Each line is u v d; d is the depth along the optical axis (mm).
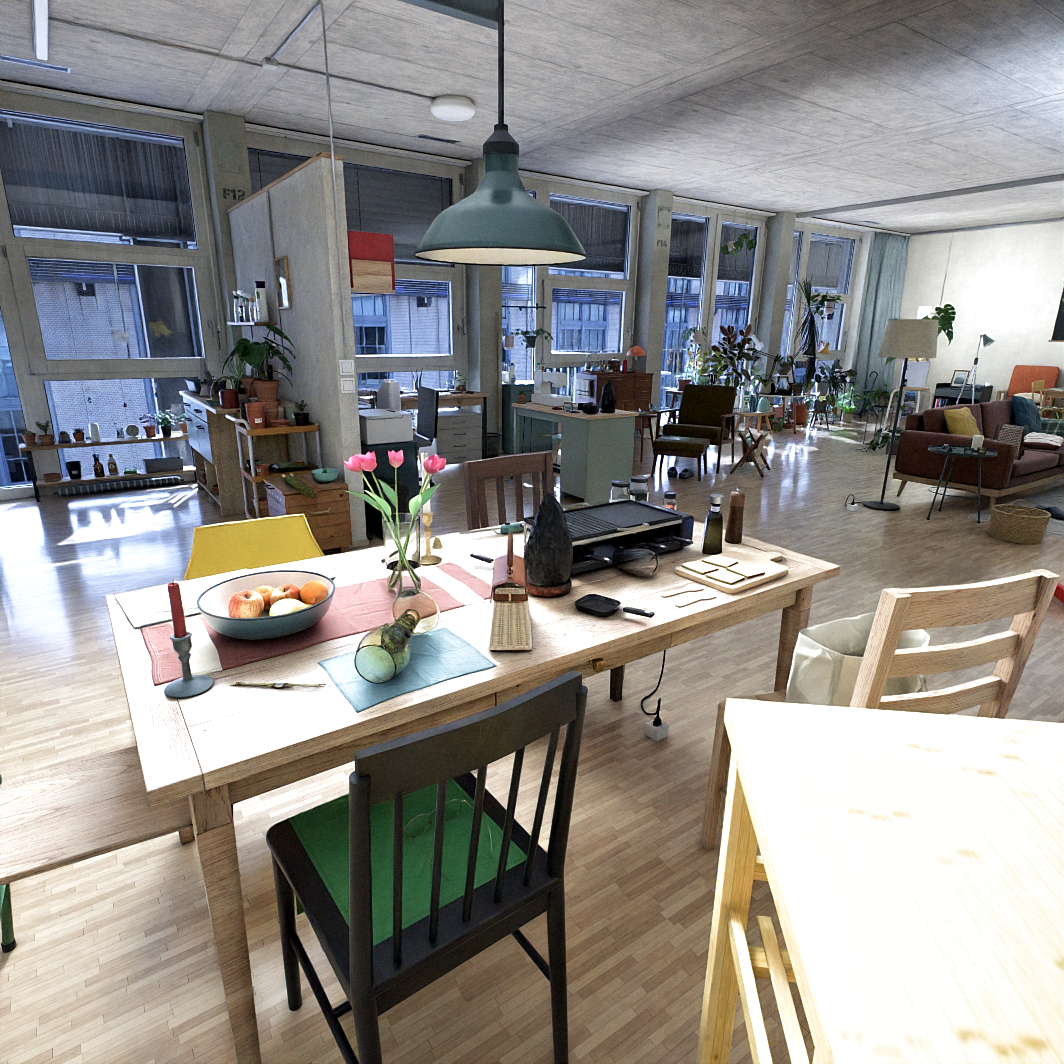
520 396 6083
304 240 4167
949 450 5123
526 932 1611
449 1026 1393
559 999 1260
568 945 1579
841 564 4198
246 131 5794
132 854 1834
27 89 4849
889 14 3626
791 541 4647
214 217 5724
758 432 9665
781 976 843
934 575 4028
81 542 4435
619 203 8204
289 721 1156
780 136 5900
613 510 2099
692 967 1529
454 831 1301
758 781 732
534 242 1405
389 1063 1323
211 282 5925
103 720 2451
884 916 565
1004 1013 487
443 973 1091
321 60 4342
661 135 5908
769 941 891
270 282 4927
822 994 498
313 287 4167
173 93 5006
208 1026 1388
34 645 3014
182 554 4228
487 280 7153
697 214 8967
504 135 1486
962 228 10889
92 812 1342
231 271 5756
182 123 5524
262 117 5544
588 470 5418
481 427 6926
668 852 1864
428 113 5383
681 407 7428
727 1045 1007
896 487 6317
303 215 4109
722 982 973
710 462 7411
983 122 5455
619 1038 1374
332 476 4128
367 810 860
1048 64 4278
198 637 1461
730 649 3057
